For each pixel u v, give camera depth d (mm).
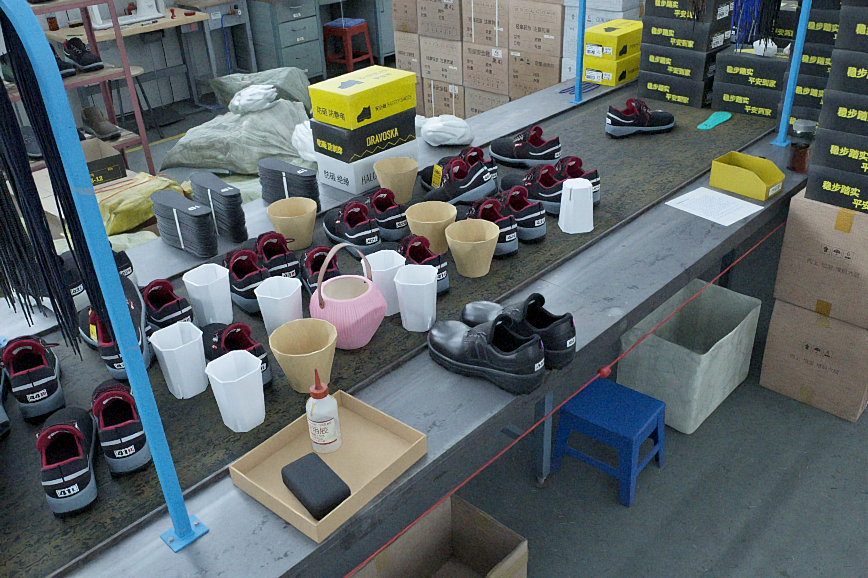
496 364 1713
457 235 2224
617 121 3068
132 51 6173
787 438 2642
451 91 5565
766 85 3183
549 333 1745
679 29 3321
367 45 6921
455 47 5364
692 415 2632
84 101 5714
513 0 4857
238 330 1797
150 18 5761
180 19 5734
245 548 1378
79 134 3999
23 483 1548
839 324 2583
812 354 2694
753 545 2258
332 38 7542
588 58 3776
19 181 1132
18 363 1871
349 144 2644
